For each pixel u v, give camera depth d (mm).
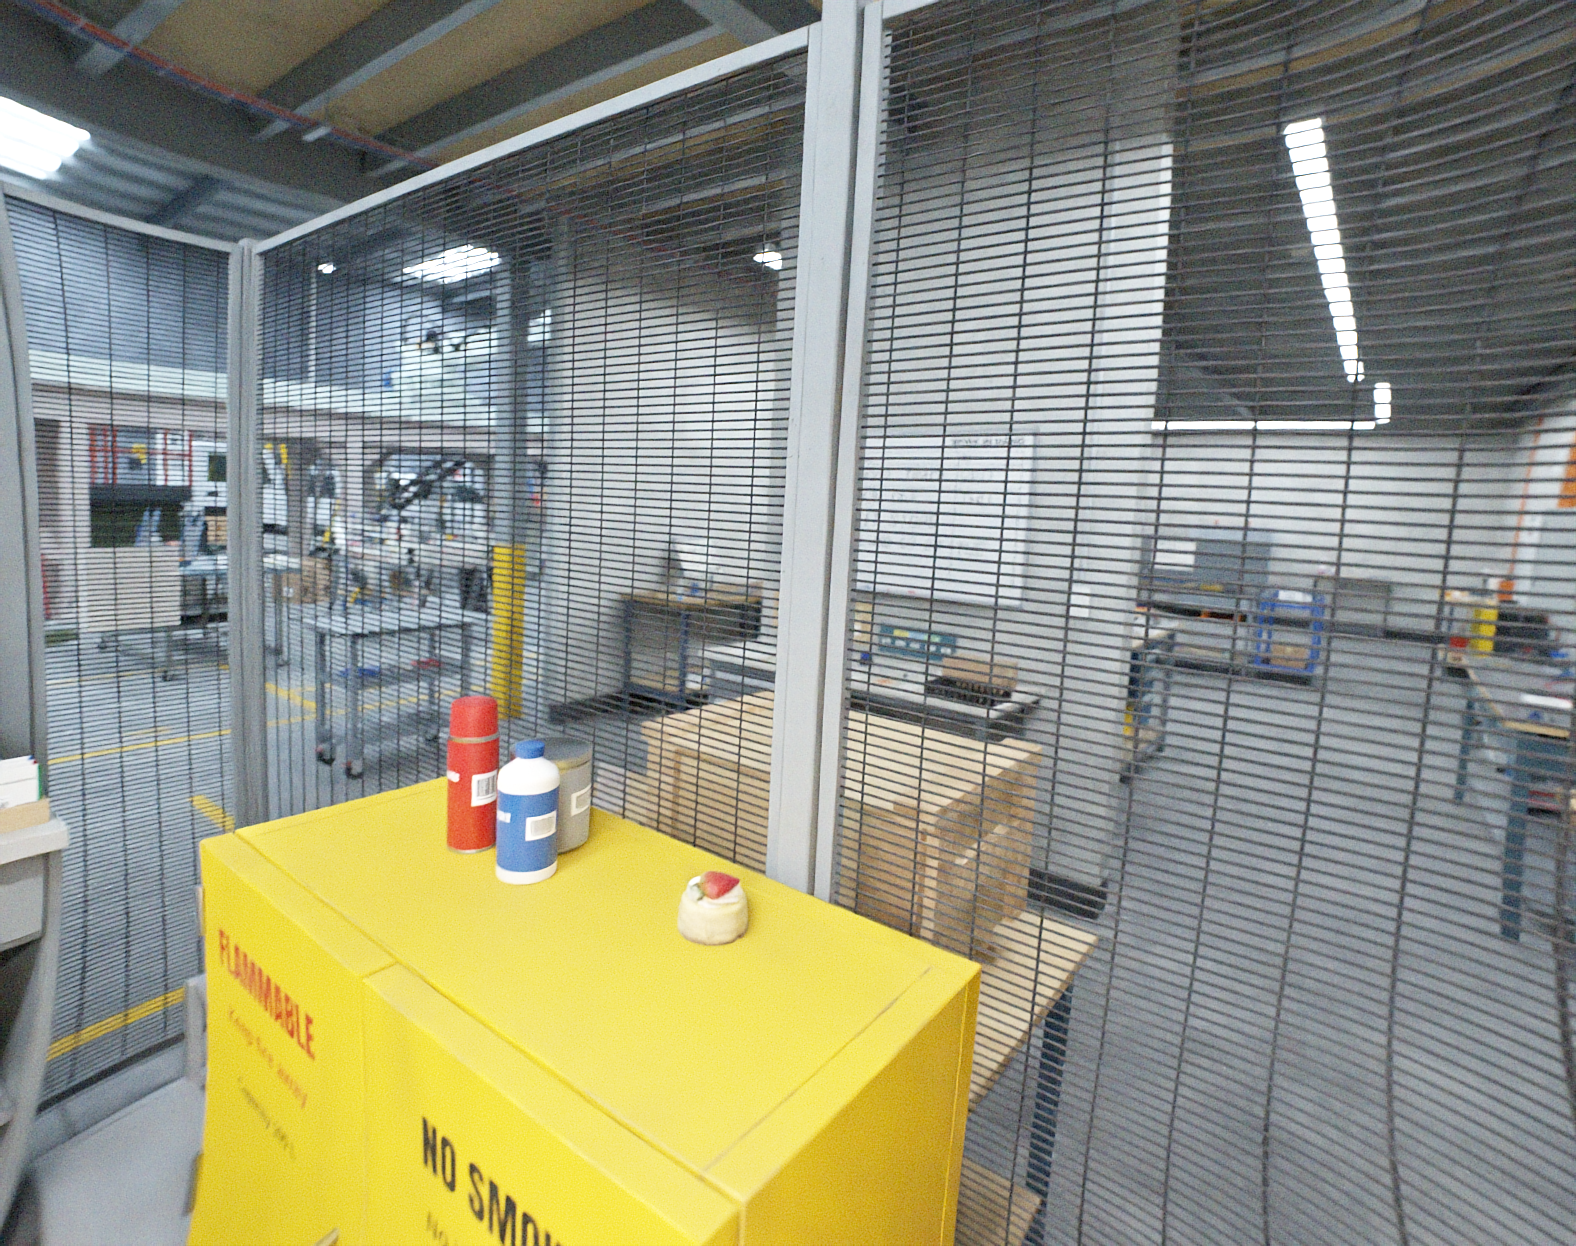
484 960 836
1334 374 695
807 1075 690
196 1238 1104
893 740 981
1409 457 11561
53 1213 1560
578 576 5452
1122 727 3201
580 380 5309
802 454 1014
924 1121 795
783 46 1019
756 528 6928
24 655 1777
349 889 965
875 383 972
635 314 5624
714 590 1147
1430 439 11403
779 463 3998
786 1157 599
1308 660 720
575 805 1095
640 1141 609
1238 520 12998
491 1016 746
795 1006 786
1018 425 3263
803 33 999
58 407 8123
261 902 944
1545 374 7798
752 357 6658
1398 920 687
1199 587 8564
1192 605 776
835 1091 672
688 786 1539
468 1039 715
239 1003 1015
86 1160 1636
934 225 3442
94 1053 1992
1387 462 676
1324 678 713
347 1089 833
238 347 2063
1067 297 833
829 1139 643
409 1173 760
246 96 3308
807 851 1041
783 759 1056
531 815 991
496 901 958
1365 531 11942
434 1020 738
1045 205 3156
